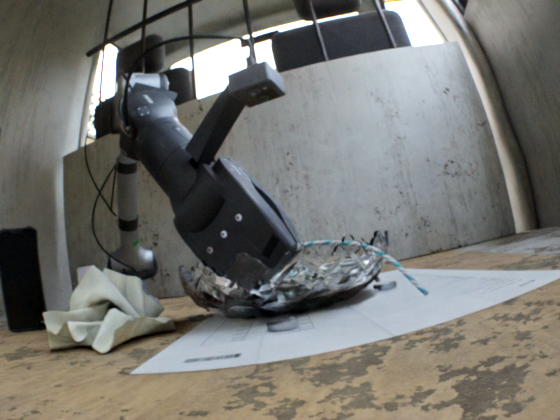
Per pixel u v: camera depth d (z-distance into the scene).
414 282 0.275
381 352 0.153
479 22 0.716
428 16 0.965
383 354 0.149
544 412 0.056
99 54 1.291
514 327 0.127
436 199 0.819
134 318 0.291
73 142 1.193
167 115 0.382
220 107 0.322
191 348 0.230
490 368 0.096
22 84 0.880
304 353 0.178
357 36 0.931
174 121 0.381
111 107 0.590
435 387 0.097
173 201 0.344
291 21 1.589
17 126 0.888
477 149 0.800
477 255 0.498
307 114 0.908
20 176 0.913
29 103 0.931
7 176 0.851
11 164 0.870
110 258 0.760
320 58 0.959
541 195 0.680
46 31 0.939
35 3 0.832
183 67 1.068
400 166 0.845
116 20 1.358
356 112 0.879
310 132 0.903
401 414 0.086
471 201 0.797
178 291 0.958
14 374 0.155
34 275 0.406
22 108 0.900
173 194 0.344
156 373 0.171
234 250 0.321
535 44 0.499
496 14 0.608
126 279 0.342
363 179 0.864
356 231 0.860
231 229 0.320
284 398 0.119
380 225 0.847
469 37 0.782
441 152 0.823
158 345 0.255
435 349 0.136
